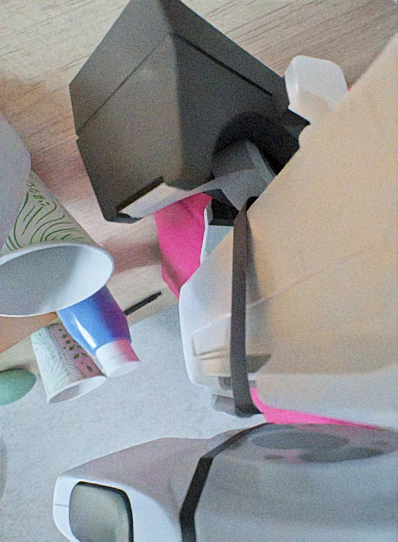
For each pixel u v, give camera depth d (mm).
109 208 100
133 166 92
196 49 90
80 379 413
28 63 184
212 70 92
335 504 79
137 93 91
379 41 298
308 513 75
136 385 609
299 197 80
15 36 172
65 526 115
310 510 77
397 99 53
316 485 82
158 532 91
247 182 137
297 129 130
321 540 69
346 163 64
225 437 121
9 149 96
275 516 75
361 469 84
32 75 189
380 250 57
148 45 88
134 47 92
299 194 80
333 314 72
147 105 88
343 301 69
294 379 64
